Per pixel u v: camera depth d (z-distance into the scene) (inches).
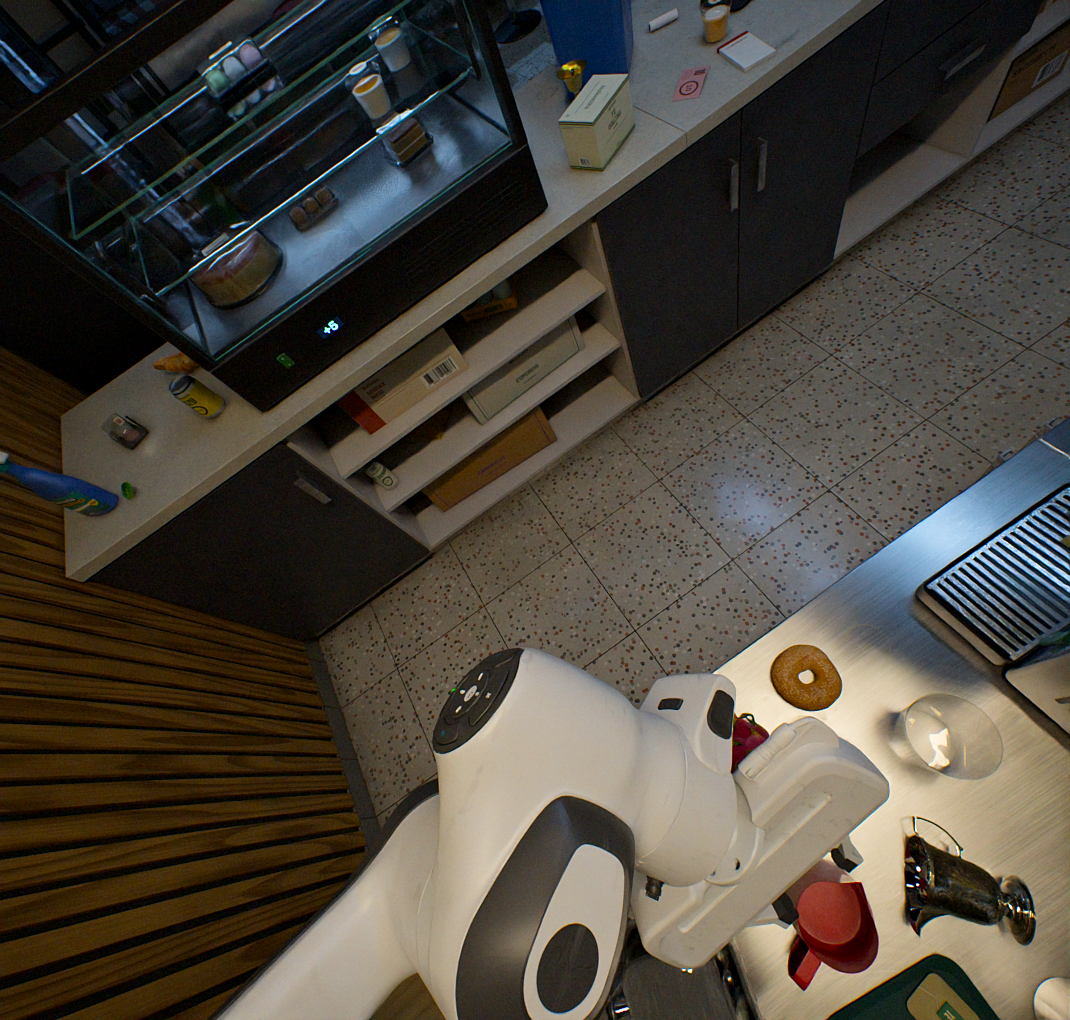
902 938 24.04
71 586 50.98
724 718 13.83
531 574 76.86
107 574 52.62
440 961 9.45
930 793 25.80
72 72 31.33
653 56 57.67
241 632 68.38
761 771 13.52
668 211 56.14
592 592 72.79
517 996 8.76
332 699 76.55
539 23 150.54
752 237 65.61
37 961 33.00
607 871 10.01
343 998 11.51
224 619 66.83
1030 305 71.04
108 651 49.81
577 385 83.38
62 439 61.47
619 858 10.21
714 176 55.99
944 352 71.88
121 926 37.62
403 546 73.86
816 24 51.05
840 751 13.42
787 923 15.41
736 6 56.42
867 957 22.13
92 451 58.49
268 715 63.23
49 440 60.83
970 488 31.06
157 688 51.86
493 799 10.16
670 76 55.09
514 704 10.57
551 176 54.13
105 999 34.99
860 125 61.68
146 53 31.66
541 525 79.86
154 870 41.55
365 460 61.16
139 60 31.71
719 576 68.35
